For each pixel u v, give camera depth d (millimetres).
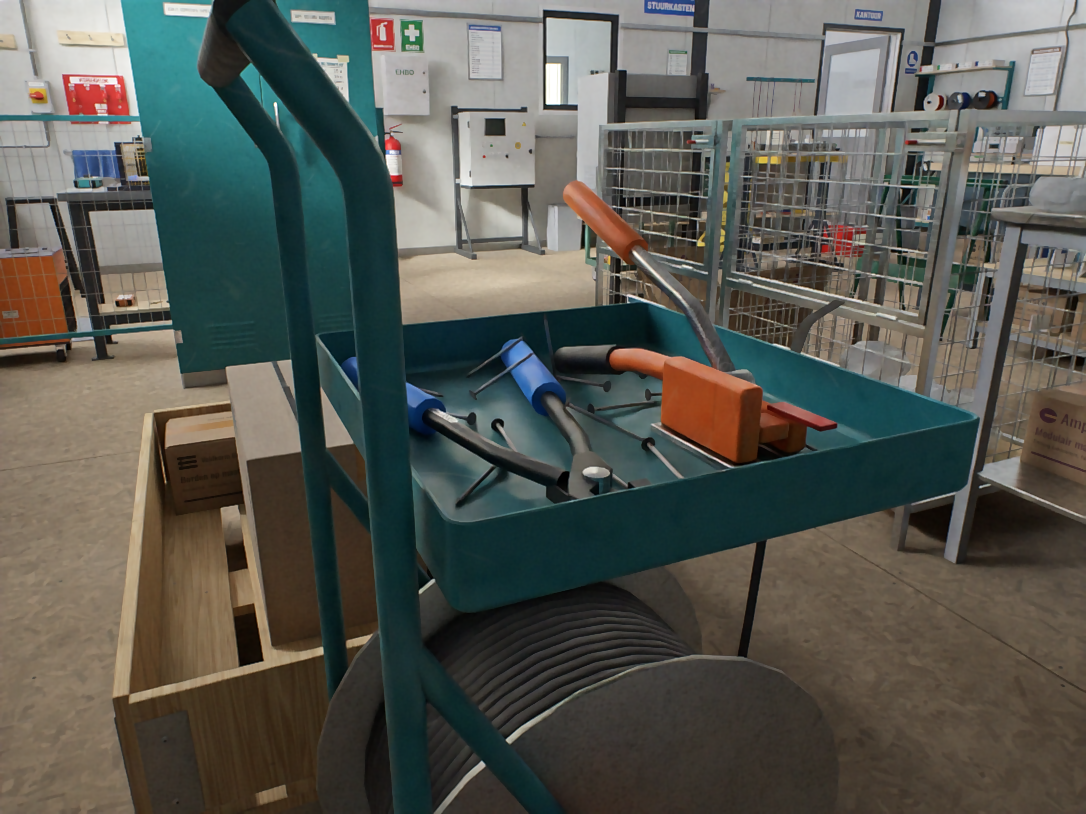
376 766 683
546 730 527
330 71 3115
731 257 2401
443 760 599
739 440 496
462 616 709
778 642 1606
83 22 5567
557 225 7181
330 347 694
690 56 7584
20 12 5407
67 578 1852
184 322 3172
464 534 346
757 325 2797
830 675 1507
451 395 664
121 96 5756
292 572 1338
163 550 1690
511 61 6891
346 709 700
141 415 2952
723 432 508
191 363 3229
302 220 603
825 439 564
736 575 1854
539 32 6910
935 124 2445
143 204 3596
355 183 321
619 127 2901
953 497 1988
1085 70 7369
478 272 6125
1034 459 1847
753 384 496
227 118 3017
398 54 6492
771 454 526
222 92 542
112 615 1706
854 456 433
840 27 8181
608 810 577
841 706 1425
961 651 1576
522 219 7282
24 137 5626
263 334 3313
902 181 4282
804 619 1683
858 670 1521
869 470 442
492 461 495
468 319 740
